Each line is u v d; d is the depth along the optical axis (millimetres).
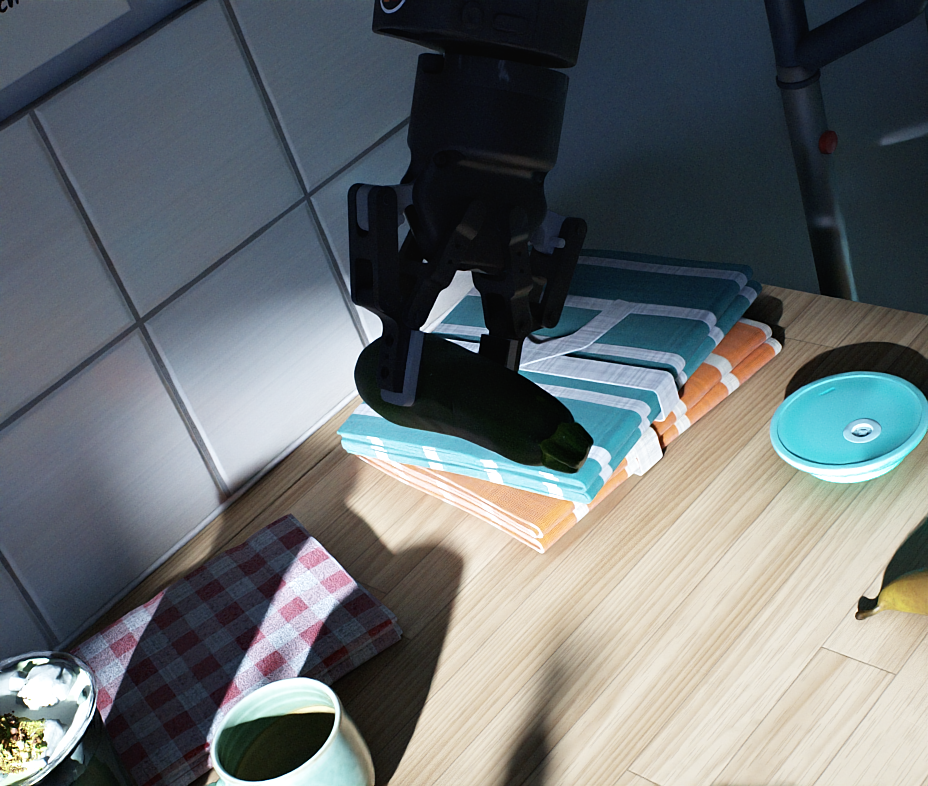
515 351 767
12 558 907
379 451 954
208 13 920
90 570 949
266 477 1028
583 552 867
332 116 1006
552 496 876
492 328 775
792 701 733
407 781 769
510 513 881
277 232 995
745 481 872
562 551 873
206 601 905
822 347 951
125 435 945
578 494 859
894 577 777
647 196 1276
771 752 713
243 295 986
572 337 956
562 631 821
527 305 764
